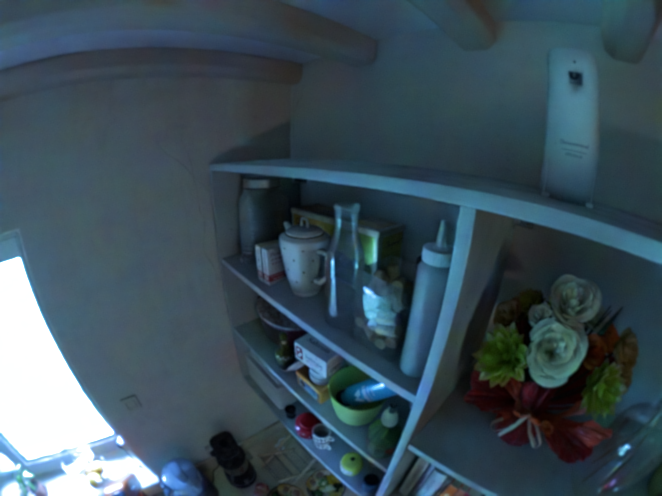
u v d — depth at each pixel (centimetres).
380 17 48.0
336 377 67.0
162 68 56.3
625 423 28.7
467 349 46.6
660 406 22.7
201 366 100.7
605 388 21.5
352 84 73.3
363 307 62.3
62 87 41.0
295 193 102.6
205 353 100.9
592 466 24.2
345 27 54.2
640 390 28.4
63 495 52.9
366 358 46.2
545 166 27.6
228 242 88.6
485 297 43.2
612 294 35.5
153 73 56.5
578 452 23.7
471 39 40.0
